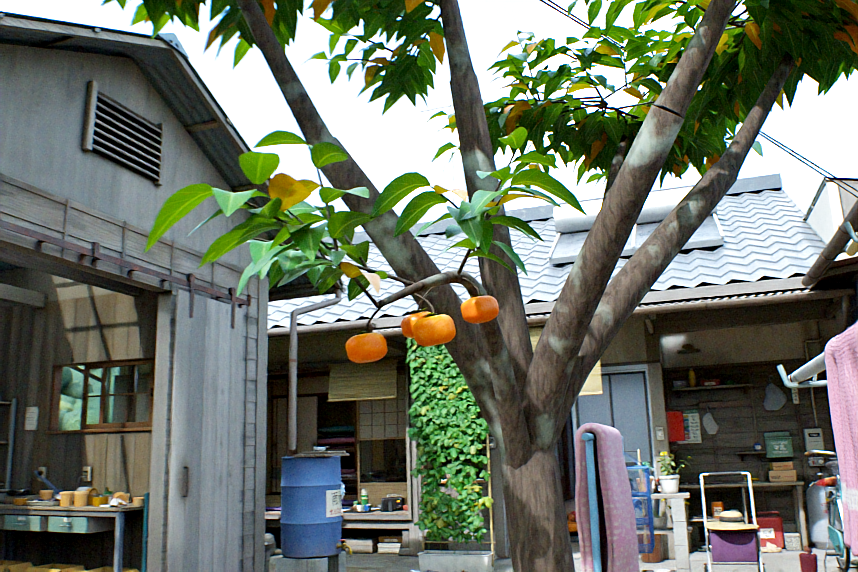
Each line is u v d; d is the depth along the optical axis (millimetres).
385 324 7680
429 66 2373
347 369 8553
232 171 5439
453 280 1486
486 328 1616
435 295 1749
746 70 2350
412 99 2535
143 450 5846
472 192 1923
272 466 13011
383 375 8362
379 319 7716
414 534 7962
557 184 1177
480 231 1195
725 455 7884
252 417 5481
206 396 4853
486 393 1759
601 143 2885
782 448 7576
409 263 1743
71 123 4049
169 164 4854
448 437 6895
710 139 2895
